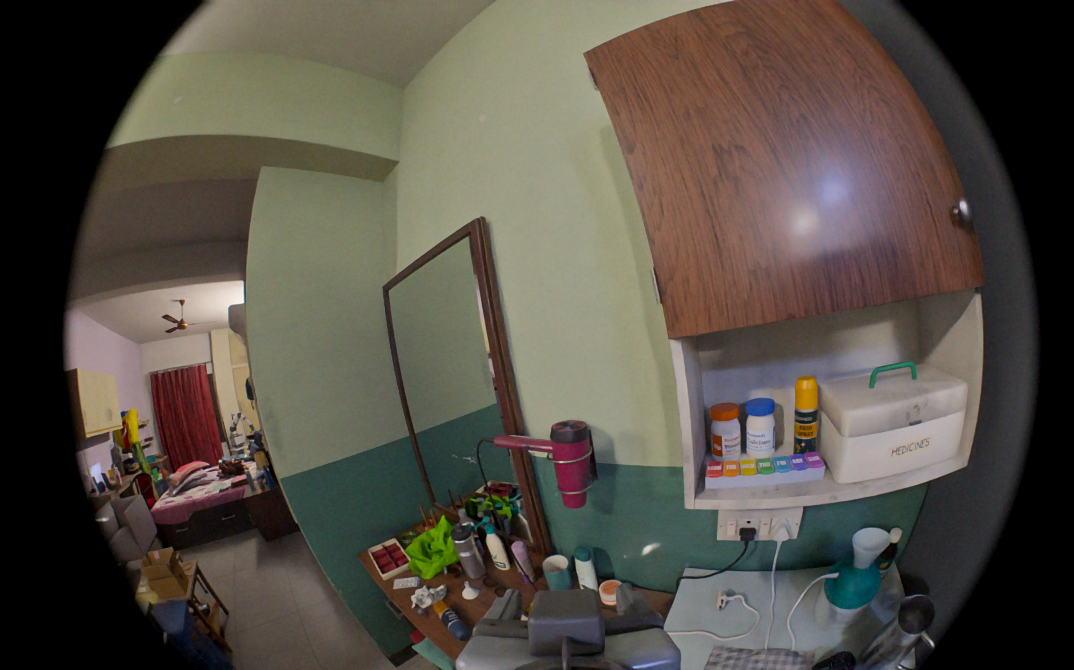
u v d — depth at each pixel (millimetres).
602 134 518
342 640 730
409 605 564
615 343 575
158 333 1722
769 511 386
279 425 694
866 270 176
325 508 758
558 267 629
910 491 207
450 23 682
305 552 1471
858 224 172
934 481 152
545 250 643
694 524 507
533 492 723
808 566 341
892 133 102
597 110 512
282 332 749
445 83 806
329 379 889
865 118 122
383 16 513
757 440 372
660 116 277
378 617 741
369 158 922
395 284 1012
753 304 261
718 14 177
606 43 286
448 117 804
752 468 320
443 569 732
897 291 153
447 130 811
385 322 1124
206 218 984
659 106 274
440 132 835
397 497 1023
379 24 547
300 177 780
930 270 116
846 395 257
